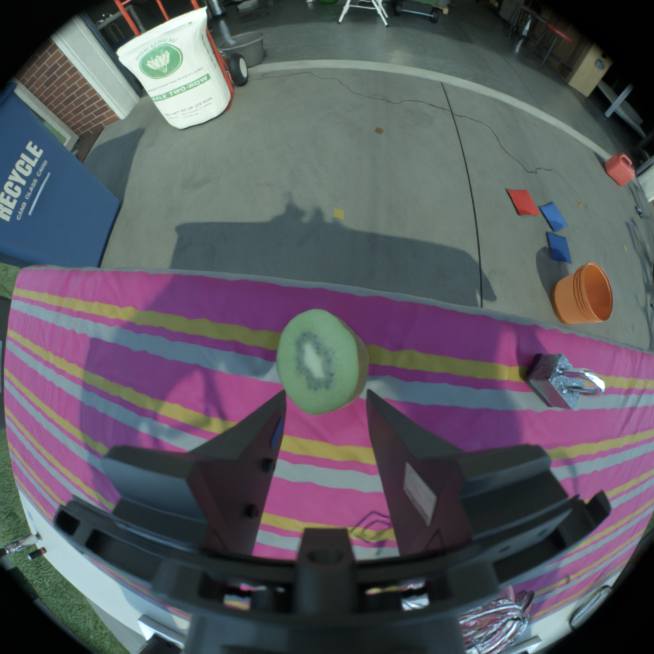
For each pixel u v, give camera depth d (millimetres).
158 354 187
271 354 179
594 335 162
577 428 148
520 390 161
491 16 1379
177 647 120
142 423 181
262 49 1093
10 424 200
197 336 186
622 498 119
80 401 189
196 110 995
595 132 958
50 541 169
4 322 486
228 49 973
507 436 157
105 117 1205
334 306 179
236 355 181
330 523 160
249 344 182
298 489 166
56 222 688
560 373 125
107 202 978
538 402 157
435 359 170
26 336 211
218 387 179
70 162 638
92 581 157
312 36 1247
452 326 171
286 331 157
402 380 170
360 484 163
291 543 159
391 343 174
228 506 59
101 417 185
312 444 169
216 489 54
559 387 126
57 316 206
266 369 178
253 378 178
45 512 176
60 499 177
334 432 169
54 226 683
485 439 159
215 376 181
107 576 159
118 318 195
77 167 692
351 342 131
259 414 96
